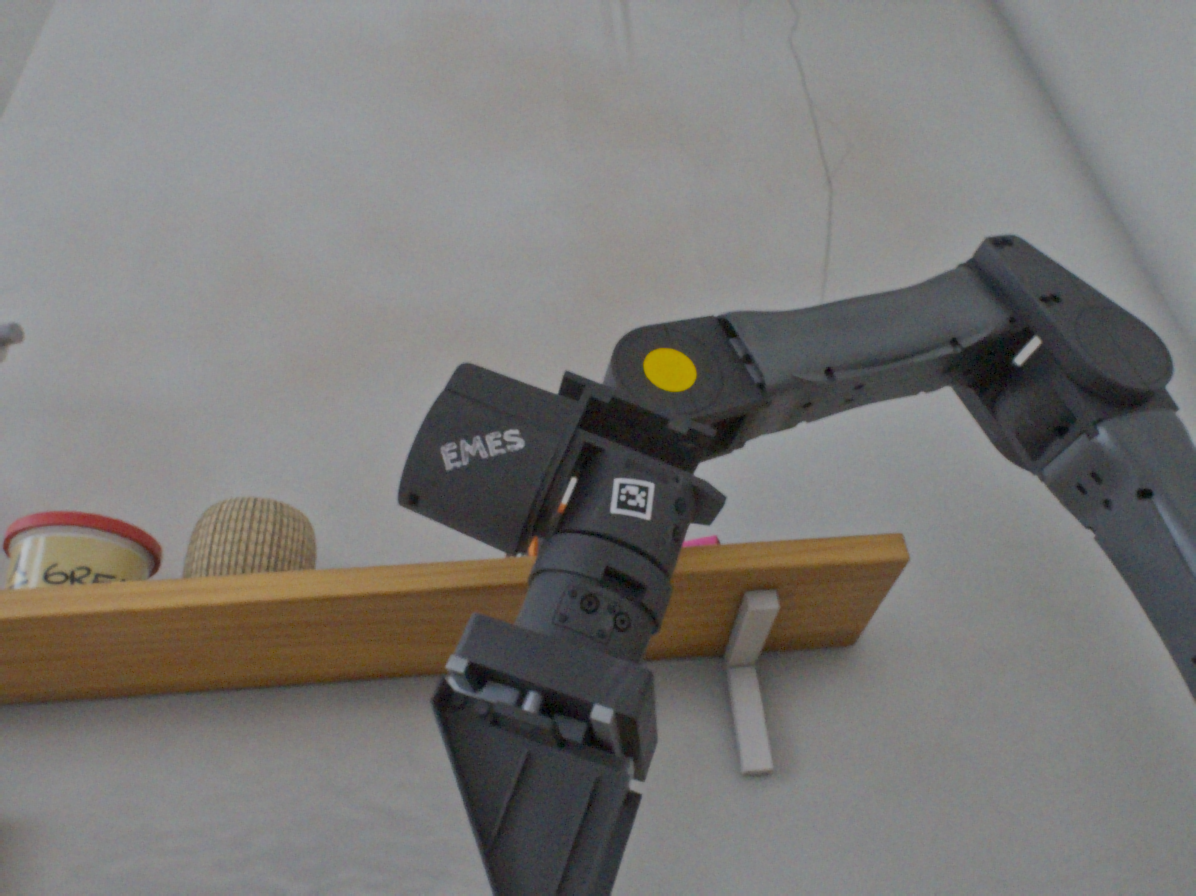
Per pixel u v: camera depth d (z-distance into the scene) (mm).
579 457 416
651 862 529
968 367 515
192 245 809
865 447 693
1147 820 544
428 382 725
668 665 595
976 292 504
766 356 442
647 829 539
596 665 320
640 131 902
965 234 823
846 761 562
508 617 514
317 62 963
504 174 865
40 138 890
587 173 867
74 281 784
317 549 641
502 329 756
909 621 614
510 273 792
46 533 526
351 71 955
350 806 545
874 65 967
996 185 861
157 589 477
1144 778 557
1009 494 670
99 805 544
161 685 563
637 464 399
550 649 324
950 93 940
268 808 544
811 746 567
